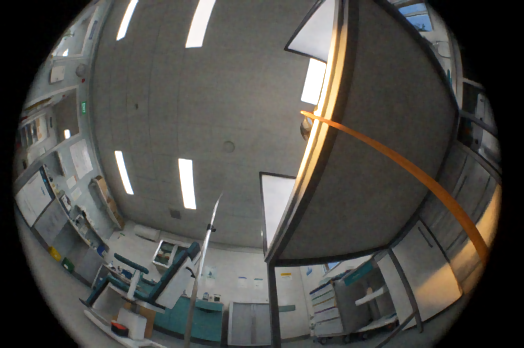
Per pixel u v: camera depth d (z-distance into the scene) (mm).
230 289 2496
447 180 311
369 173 351
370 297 764
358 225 487
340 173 350
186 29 1092
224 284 2573
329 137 268
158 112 1772
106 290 450
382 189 388
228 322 1644
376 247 661
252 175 2433
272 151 2208
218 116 1897
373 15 94
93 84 1106
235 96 1754
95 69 926
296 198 386
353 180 363
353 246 590
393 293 489
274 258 523
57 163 700
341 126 147
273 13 1034
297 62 1480
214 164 2308
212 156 2231
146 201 2762
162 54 1262
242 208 2838
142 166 2269
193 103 1759
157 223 3187
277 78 1622
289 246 528
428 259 332
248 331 1488
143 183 2485
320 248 557
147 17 726
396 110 240
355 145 305
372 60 181
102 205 2212
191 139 2061
